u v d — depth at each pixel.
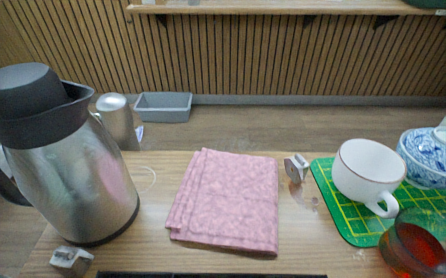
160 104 2.149
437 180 0.371
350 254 0.346
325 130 1.945
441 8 1.418
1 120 0.224
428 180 0.379
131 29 1.781
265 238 0.347
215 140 1.860
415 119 2.050
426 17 1.695
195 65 1.960
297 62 1.929
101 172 0.294
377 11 1.419
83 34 1.811
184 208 0.387
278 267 0.334
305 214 0.393
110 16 1.724
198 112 2.126
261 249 0.338
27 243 1.278
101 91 2.136
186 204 0.393
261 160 0.457
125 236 0.366
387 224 0.376
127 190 0.352
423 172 0.377
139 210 0.399
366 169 0.436
